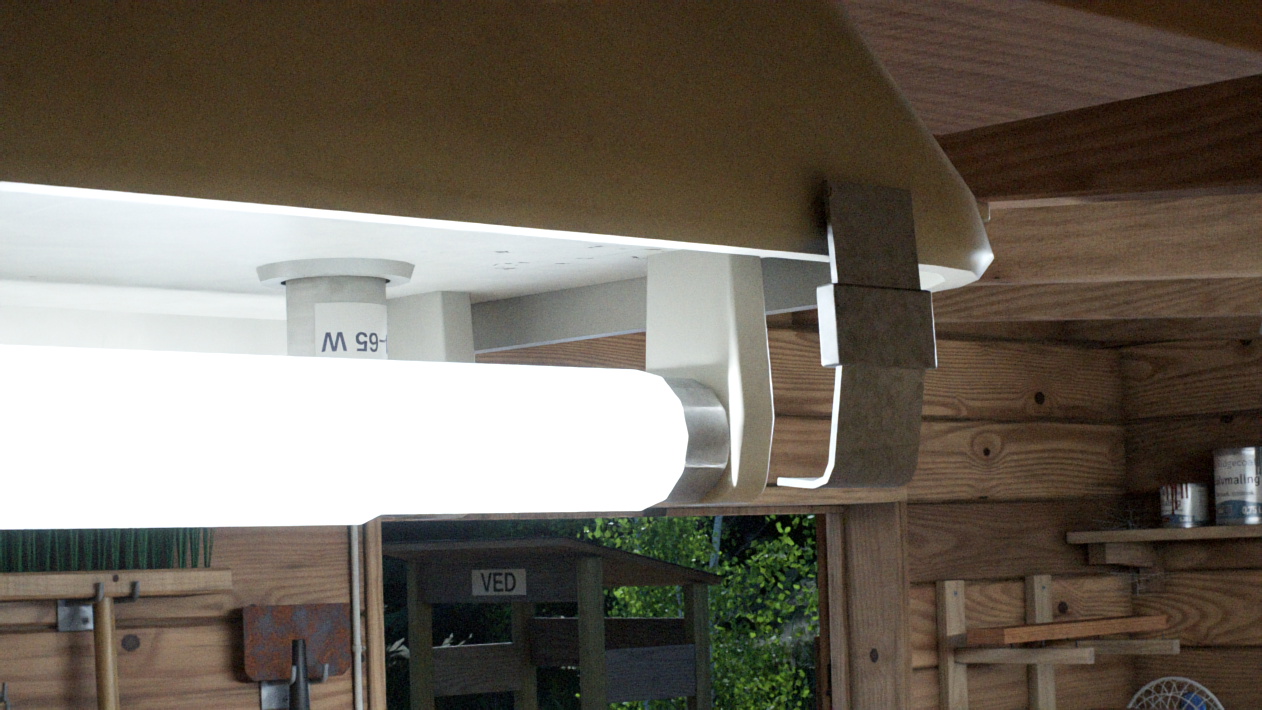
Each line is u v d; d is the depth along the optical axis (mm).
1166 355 3822
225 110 325
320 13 350
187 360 388
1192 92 1348
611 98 382
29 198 384
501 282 527
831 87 428
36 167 303
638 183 376
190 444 380
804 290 492
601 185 370
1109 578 3818
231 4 338
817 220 403
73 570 2469
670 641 5550
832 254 399
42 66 306
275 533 2723
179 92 320
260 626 2660
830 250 399
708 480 465
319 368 405
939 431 3553
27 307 547
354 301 481
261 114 329
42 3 314
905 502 3474
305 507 405
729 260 470
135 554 2593
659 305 484
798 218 399
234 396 387
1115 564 3833
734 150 394
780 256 407
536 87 371
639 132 381
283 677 2675
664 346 482
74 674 2528
